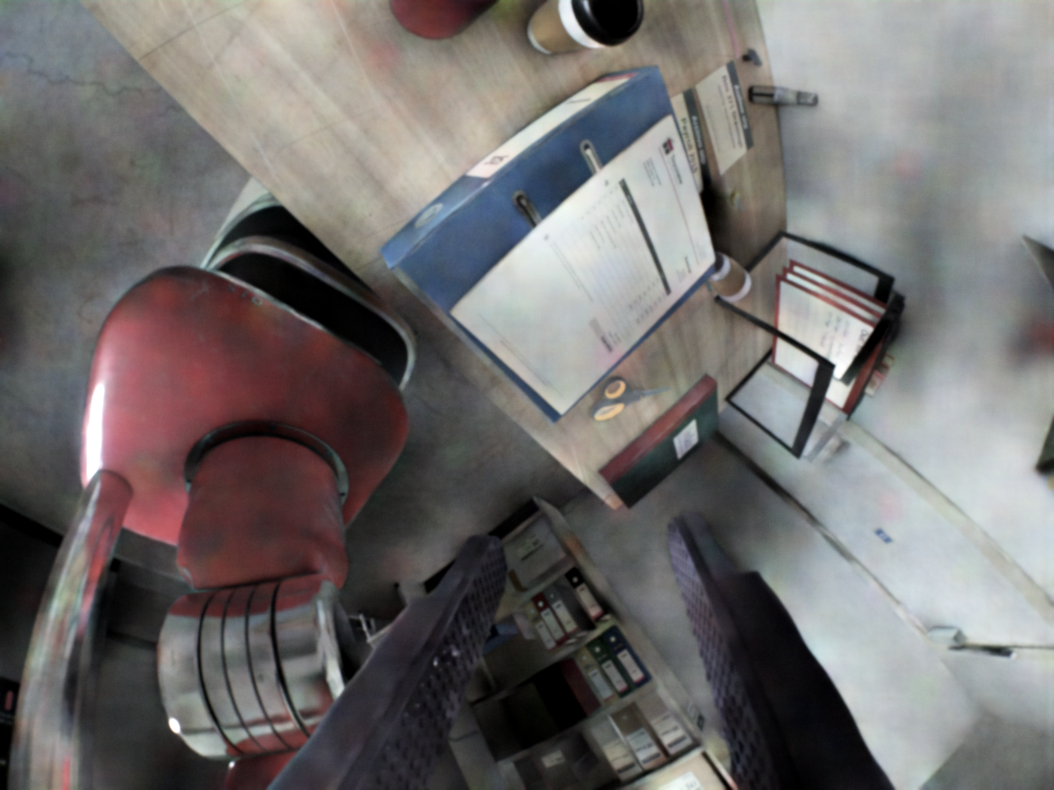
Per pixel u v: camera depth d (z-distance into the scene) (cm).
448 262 27.8
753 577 6.9
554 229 29.7
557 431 59.3
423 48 22.1
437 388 137.0
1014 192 15.0
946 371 40.5
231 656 13.4
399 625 7.8
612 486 73.9
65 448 70.2
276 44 16.9
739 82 34.9
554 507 233.2
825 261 56.5
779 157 46.5
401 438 36.5
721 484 189.2
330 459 32.2
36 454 63.0
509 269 30.1
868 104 27.2
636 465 73.5
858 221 43.1
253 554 20.7
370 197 28.2
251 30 15.2
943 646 65.5
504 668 190.1
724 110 37.1
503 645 199.8
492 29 22.9
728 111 37.4
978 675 45.9
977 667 46.6
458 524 195.8
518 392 39.5
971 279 27.8
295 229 37.5
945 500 51.2
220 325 22.1
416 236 26.7
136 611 119.3
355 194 27.4
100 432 19.2
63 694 7.1
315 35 17.8
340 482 34.3
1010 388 27.1
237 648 13.9
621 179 29.3
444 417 146.8
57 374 60.4
